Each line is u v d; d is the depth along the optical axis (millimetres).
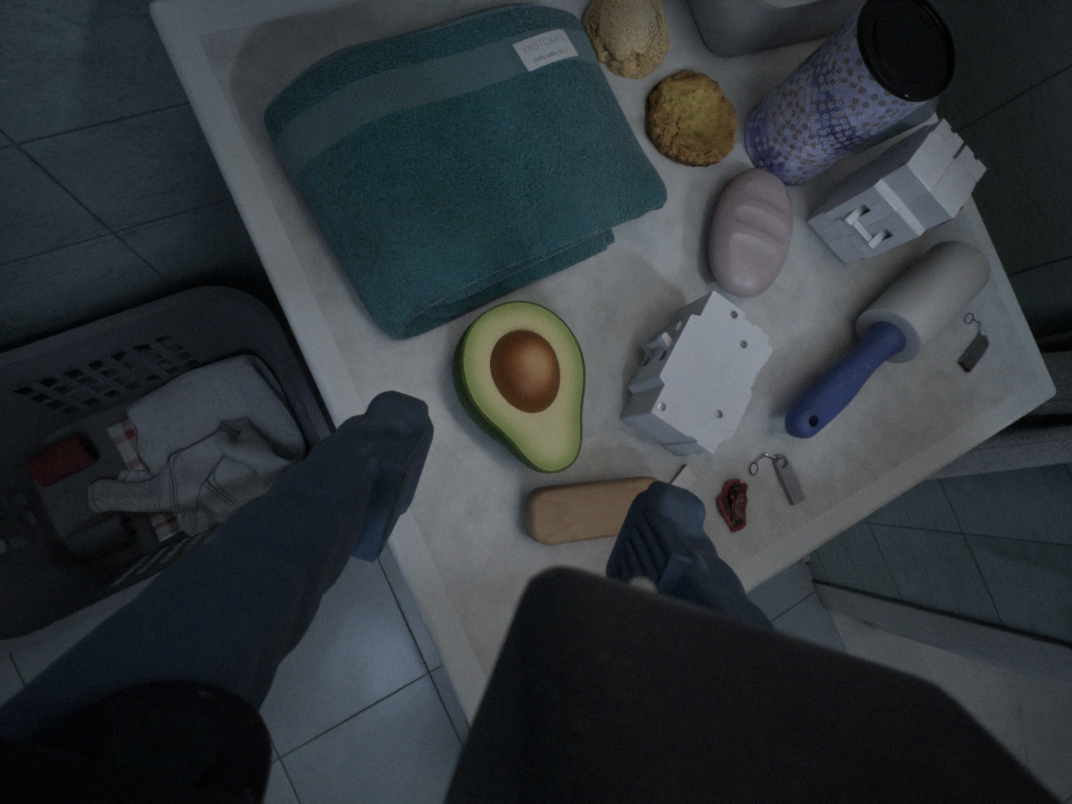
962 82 738
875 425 483
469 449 392
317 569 94
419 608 375
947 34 385
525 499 398
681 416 381
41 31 427
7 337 843
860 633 1453
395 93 348
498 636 383
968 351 515
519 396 345
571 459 360
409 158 344
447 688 1179
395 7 412
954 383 511
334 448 132
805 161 449
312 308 375
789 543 450
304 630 99
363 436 148
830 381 434
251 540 89
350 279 363
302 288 375
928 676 1492
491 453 395
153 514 1067
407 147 345
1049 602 911
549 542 365
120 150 579
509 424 352
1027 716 1563
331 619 1137
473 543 386
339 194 347
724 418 389
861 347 451
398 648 1163
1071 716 1603
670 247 450
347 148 344
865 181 439
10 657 998
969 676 1527
